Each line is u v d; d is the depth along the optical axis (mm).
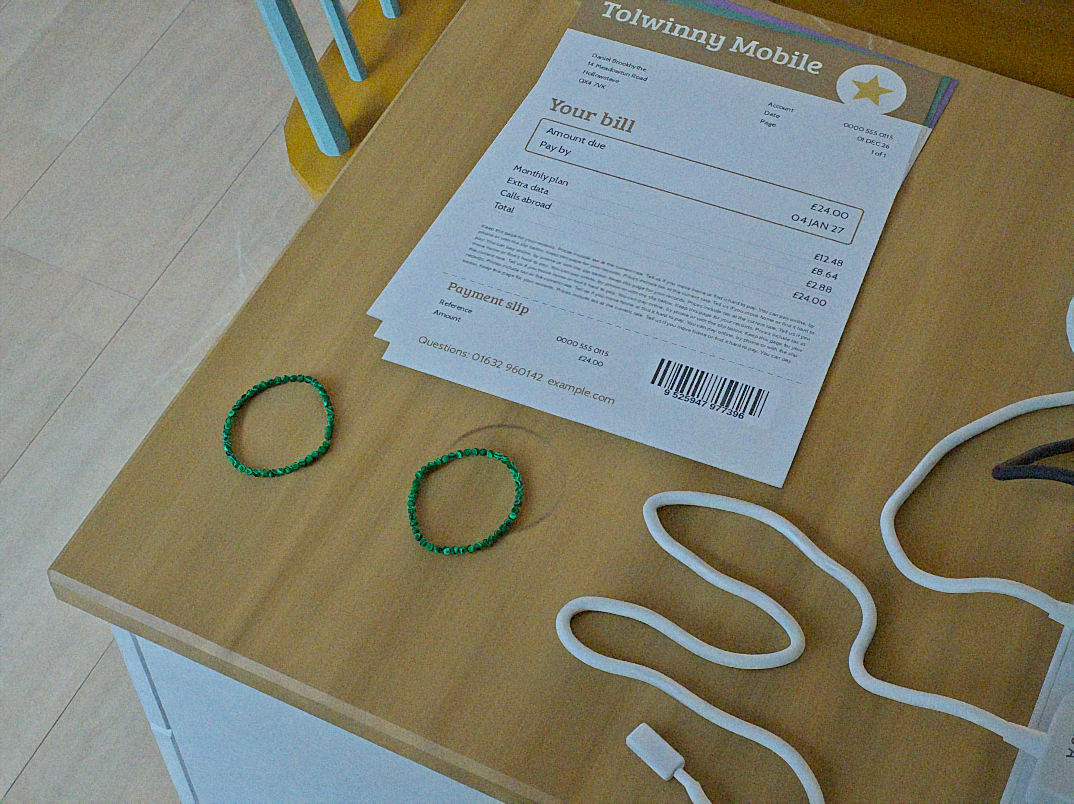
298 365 941
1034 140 1026
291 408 926
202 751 996
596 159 1018
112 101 2094
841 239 983
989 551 874
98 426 1836
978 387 929
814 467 902
